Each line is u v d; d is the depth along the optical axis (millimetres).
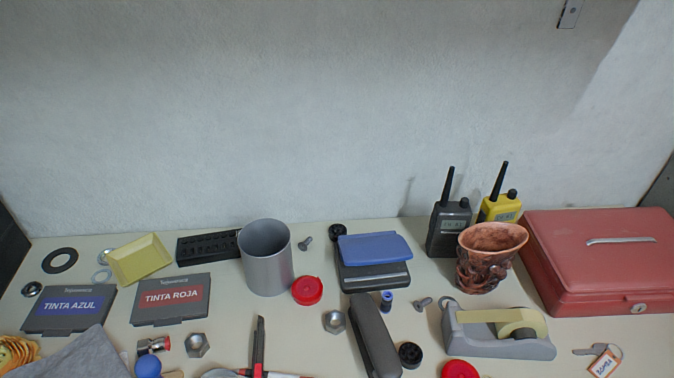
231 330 614
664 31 598
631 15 577
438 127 675
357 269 681
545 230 658
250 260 603
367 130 667
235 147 666
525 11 561
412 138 685
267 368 572
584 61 618
